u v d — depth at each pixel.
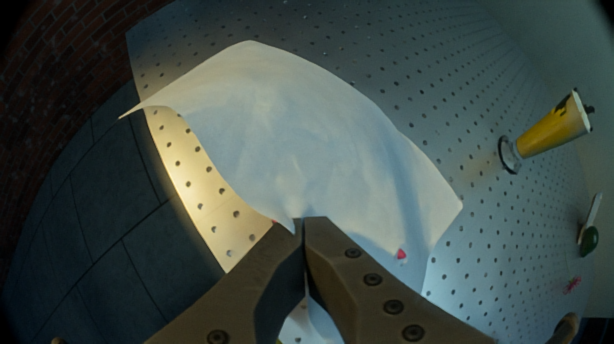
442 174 0.246
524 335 0.203
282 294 0.076
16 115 0.301
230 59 0.156
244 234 0.210
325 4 0.297
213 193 0.216
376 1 0.316
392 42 0.289
